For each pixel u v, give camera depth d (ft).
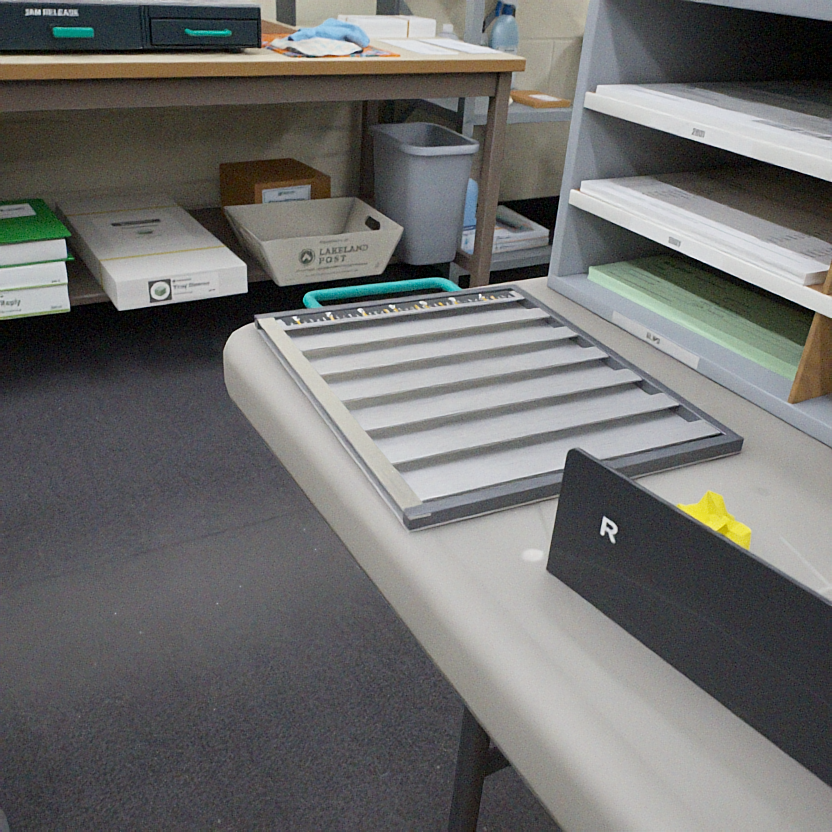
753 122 1.804
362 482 1.521
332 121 8.991
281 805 3.676
